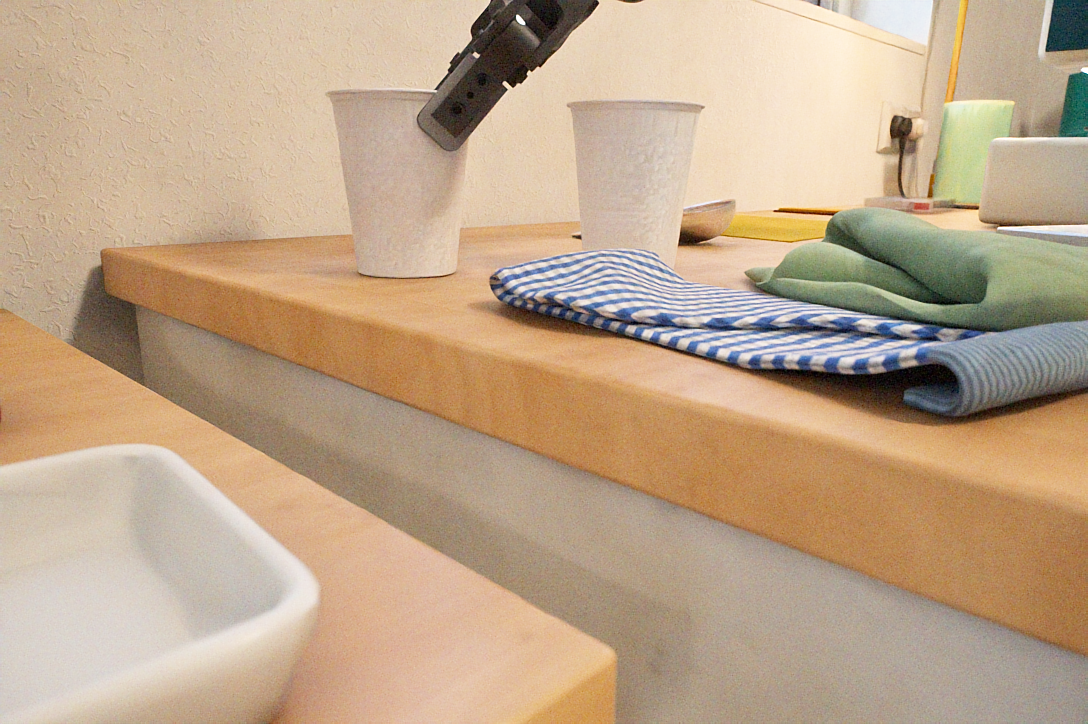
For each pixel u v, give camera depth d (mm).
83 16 437
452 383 237
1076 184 692
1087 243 504
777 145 1030
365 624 140
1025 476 135
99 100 450
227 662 98
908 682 161
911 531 145
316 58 541
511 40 305
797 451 159
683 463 180
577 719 128
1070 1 675
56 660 121
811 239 595
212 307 355
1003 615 136
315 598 111
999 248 225
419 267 356
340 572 157
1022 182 721
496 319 265
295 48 529
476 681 125
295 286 329
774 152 1028
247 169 521
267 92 521
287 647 104
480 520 256
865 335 229
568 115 733
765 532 168
